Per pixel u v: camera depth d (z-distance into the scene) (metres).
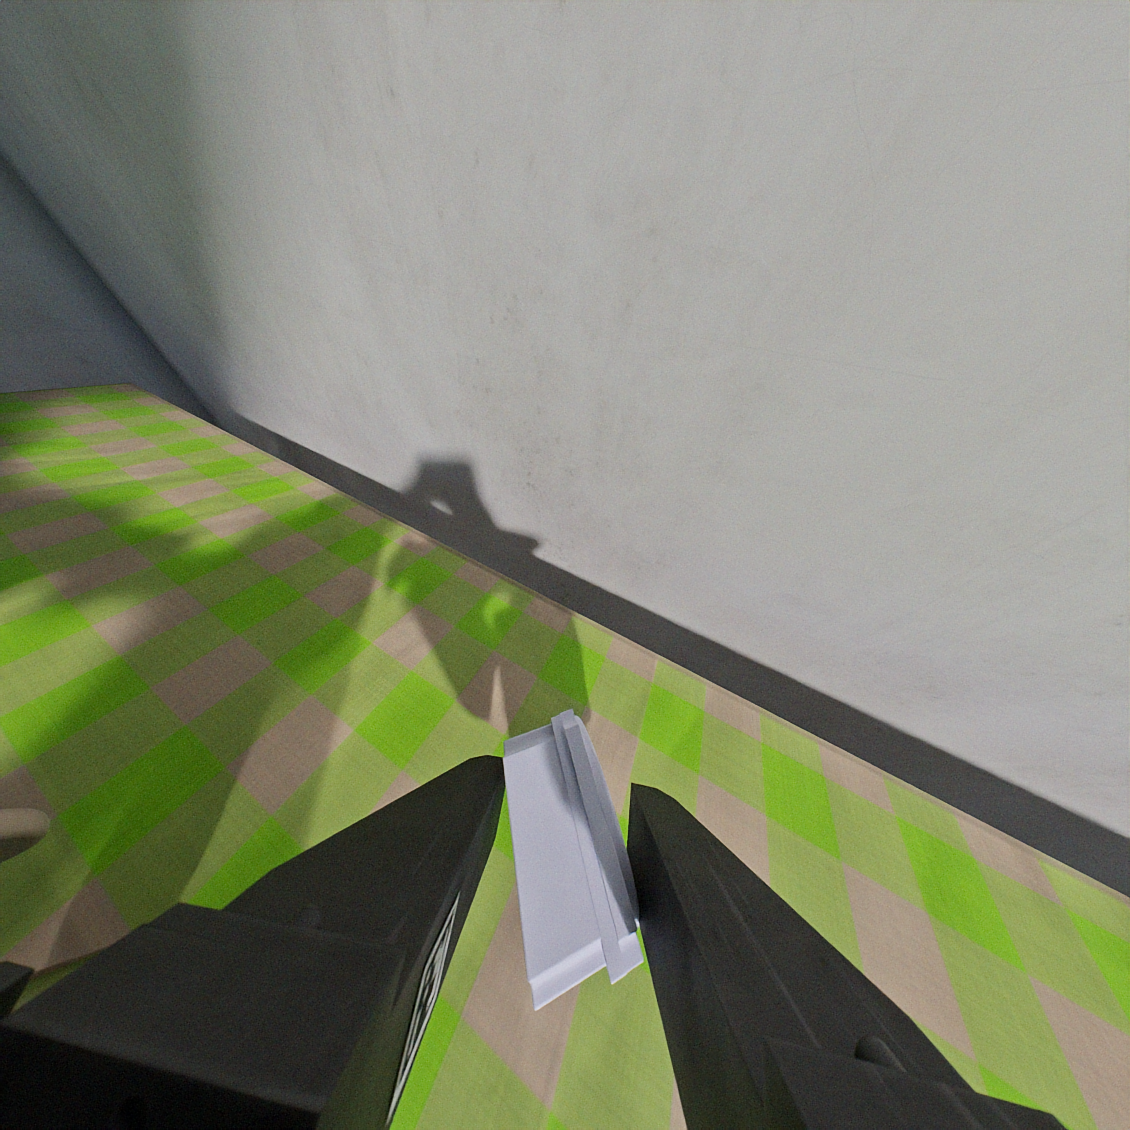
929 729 0.242
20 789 0.102
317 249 0.223
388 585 0.190
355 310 0.243
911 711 0.239
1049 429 0.119
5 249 0.358
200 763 0.113
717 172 0.117
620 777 0.130
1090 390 0.109
